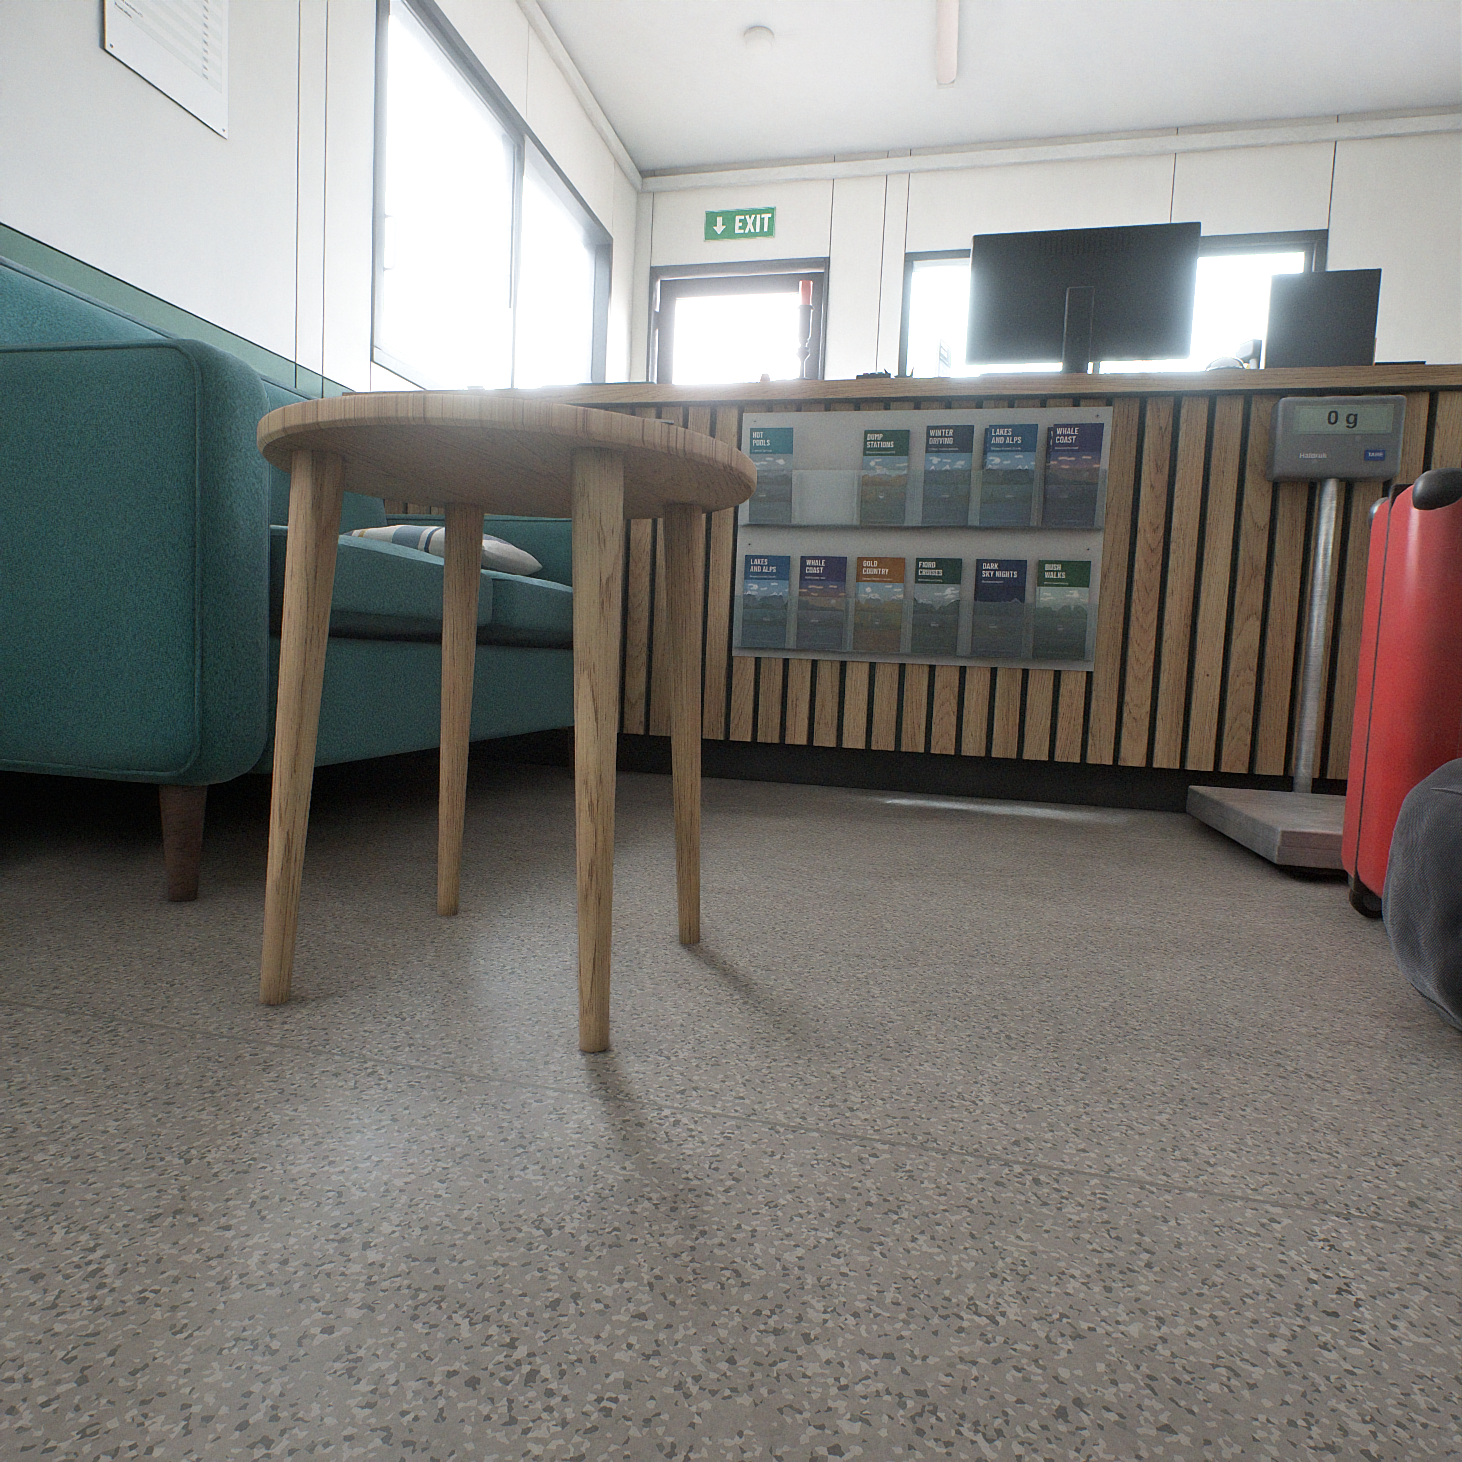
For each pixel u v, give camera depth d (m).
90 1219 0.464
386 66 2.480
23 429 0.961
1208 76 3.567
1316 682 1.843
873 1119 0.601
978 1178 0.537
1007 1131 0.593
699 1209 0.495
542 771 2.259
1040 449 2.003
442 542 1.778
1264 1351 0.408
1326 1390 0.387
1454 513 0.984
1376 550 1.132
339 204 2.339
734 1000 0.800
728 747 2.267
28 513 0.969
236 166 2.002
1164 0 3.177
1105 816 1.934
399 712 1.324
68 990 0.757
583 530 0.671
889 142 4.112
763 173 4.284
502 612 1.573
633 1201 0.499
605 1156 0.543
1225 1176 0.550
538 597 1.687
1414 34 3.289
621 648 2.262
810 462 2.118
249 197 2.044
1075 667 2.013
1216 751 1.981
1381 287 3.772
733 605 2.204
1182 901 1.225
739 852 1.413
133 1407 0.352
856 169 4.188
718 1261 0.453
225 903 1.023
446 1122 0.573
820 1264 0.454
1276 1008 0.838
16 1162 0.510
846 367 4.280
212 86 1.917
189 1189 0.492
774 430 2.075
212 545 0.951
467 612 0.968
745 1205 0.500
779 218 4.309
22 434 0.962
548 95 3.458
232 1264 0.435
